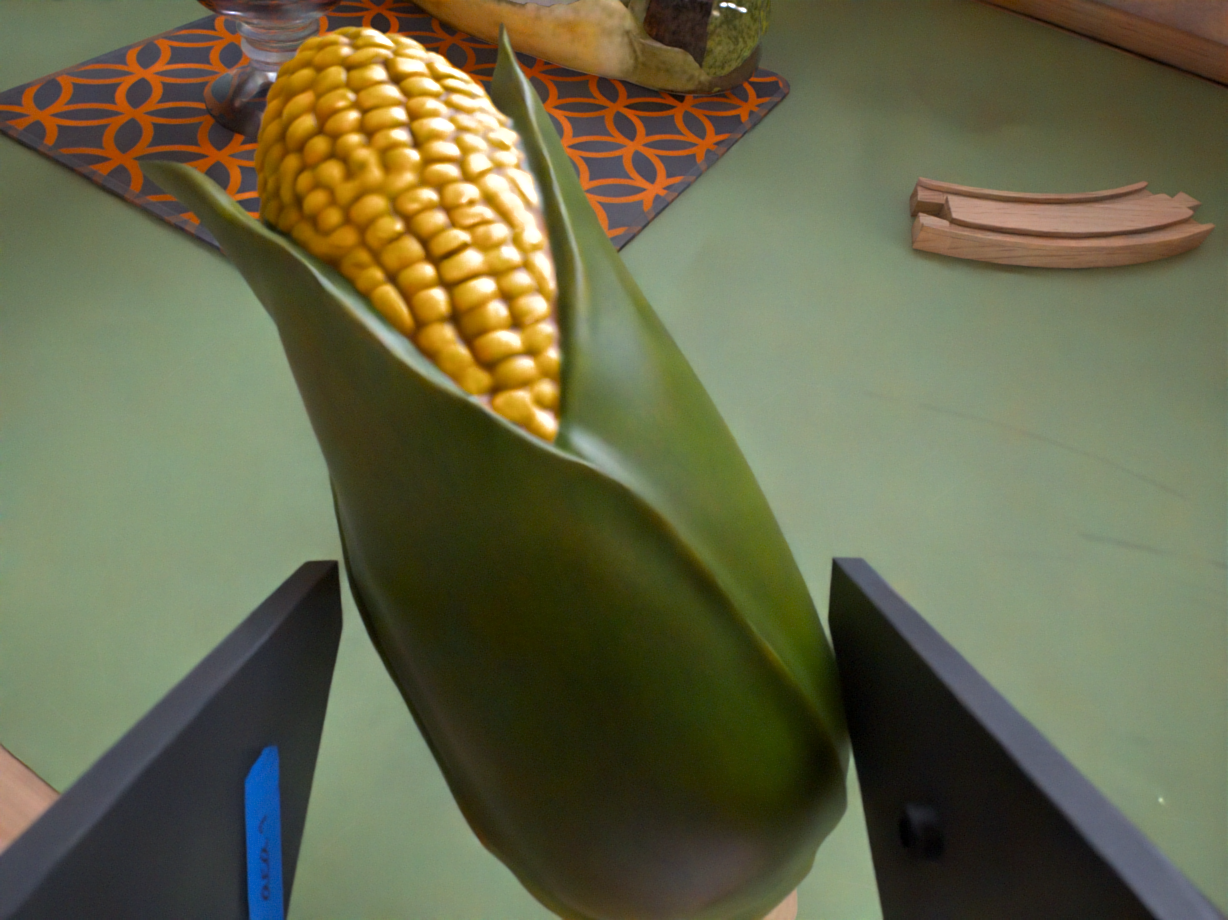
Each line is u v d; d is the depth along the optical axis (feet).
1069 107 1.471
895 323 0.988
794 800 0.307
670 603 0.285
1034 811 0.200
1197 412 0.955
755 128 1.259
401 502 0.298
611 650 0.282
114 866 0.187
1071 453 0.881
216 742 0.240
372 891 0.527
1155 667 0.717
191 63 1.151
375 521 0.310
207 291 0.867
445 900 0.529
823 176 1.192
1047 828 0.195
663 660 0.285
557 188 0.332
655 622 0.283
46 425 0.729
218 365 0.802
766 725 0.300
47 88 1.064
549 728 0.292
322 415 0.317
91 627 0.615
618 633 0.282
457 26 1.259
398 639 0.336
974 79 1.494
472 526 0.287
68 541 0.658
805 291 1.005
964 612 0.729
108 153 0.989
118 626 0.618
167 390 0.773
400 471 0.296
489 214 0.315
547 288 0.310
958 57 1.552
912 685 0.278
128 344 0.804
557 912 0.341
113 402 0.755
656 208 1.064
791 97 1.345
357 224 0.311
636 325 0.327
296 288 0.308
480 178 0.322
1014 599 0.745
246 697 0.261
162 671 0.601
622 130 1.184
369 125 0.320
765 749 0.299
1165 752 0.665
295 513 0.704
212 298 0.861
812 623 0.342
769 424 0.849
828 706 0.331
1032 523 0.808
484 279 0.302
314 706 0.326
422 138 0.321
